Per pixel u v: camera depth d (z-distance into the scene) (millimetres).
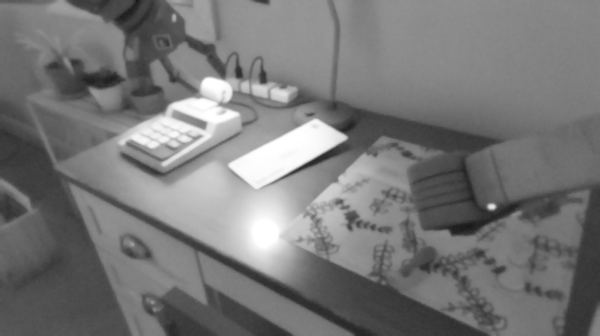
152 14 556
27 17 1891
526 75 821
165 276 834
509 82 845
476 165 400
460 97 917
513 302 538
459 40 862
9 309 1522
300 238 659
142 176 841
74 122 2142
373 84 1027
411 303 545
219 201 755
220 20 1220
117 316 1467
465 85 898
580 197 711
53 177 2270
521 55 810
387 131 949
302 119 970
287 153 859
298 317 608
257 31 1159
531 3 761
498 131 905
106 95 1413
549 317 517
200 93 1436
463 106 923
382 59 981
